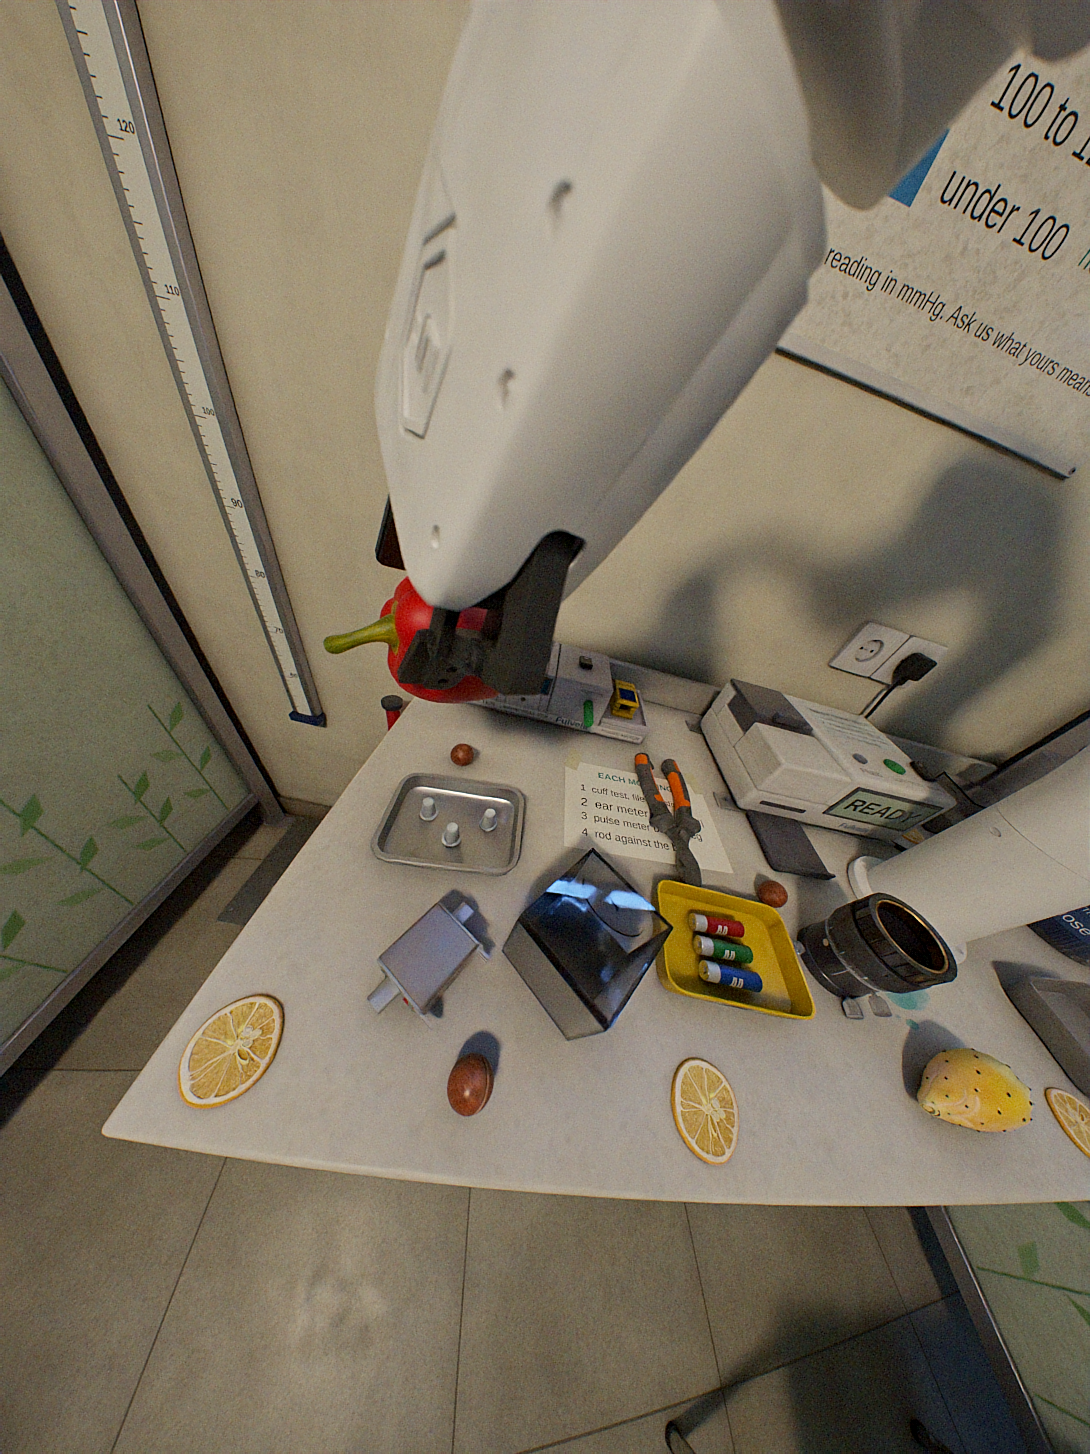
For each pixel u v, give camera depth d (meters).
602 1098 0.195
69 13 0.214
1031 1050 0.275
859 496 0.398
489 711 0.460
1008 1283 0.469
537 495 0.066
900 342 0.307
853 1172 0.192
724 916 0.305
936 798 0.381
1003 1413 0.485
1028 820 0.259
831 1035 0.250
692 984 0.254
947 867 0.303
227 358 0.360
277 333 0.345
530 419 0.055
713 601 0.500
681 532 0.443
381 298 0.323
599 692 0.423
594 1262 0.540
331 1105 0.168
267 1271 0.462
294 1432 0.376
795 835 0.401
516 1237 0.543
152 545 0.509
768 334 0.053
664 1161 0.180
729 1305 0.532
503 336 0.052
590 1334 0.485
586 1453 0.408
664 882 0.295
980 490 0.381
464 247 0.055
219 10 0.221
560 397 0.052
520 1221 0.558
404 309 0.080
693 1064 0.216
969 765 0.629
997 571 0.435
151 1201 0.479
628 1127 0.188
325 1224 0.508
